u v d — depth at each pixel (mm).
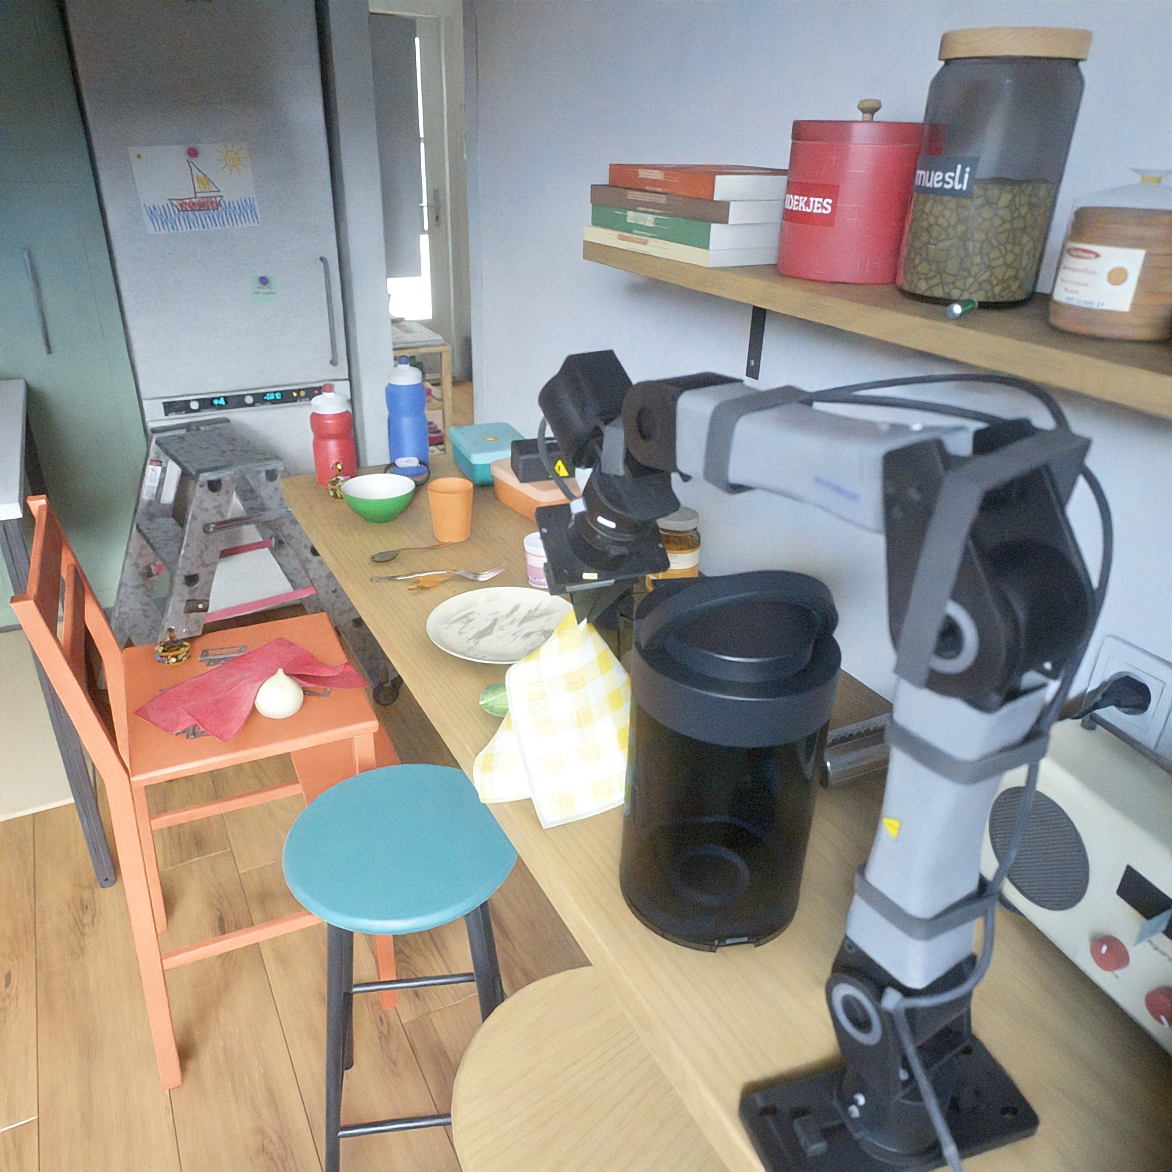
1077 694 858
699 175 888
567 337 1607
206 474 2124
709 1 1116
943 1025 559
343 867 1190
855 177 781
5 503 1595
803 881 813
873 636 1082
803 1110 613
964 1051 663
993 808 780
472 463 1651
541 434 728
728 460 548
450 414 3190
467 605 1234
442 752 2464
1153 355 584
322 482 1638
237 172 2495
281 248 2625
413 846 1228
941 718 465
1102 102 734
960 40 664
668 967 727
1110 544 530
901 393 973
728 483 557
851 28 937
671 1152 870
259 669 1581
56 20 2244
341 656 1629
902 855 510
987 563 417
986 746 460
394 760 1787
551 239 1588
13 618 2767
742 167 1041
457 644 1147
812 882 812
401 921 1110
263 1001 1760
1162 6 682
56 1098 1577
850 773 899
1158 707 782
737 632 674
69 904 1962
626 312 1421
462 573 1327
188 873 2051
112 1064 1636
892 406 526
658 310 1343
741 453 538
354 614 2513
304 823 1259
